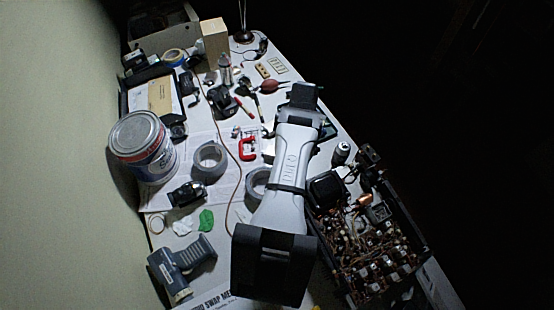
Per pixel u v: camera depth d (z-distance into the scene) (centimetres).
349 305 54.4
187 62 103.8
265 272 27.8
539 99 239.1
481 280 126.5
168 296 57.5
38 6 36.9
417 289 60.8
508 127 202.0
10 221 20.6
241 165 79.4
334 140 86.3
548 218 149.5
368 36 260.1
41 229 26.0
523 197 159.8
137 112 65.1
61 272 26.6
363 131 184.1
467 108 209.5
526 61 190.9
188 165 78.4
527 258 132.5
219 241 66.5
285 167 31.6
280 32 251.5
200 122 87.8
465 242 140.5
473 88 162.3
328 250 55.9
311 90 44.9
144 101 91.3
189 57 104.7
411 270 57.3
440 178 165.9
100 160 56.1
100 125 63.2
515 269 128.9
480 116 205.5
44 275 23.0
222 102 86.6
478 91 208.4
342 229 63.9
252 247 24.3
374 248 61.3
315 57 229.5
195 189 67.5
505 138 193.3
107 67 85.5
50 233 27.7
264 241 28.5
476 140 188.3
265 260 29.3
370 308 58.4
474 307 117.7
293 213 27.2
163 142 65.4
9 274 17.4
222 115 89.1
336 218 65.1
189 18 114.5
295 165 32.0
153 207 69.8
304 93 45.0
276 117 40.4
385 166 168.9
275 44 238.3
